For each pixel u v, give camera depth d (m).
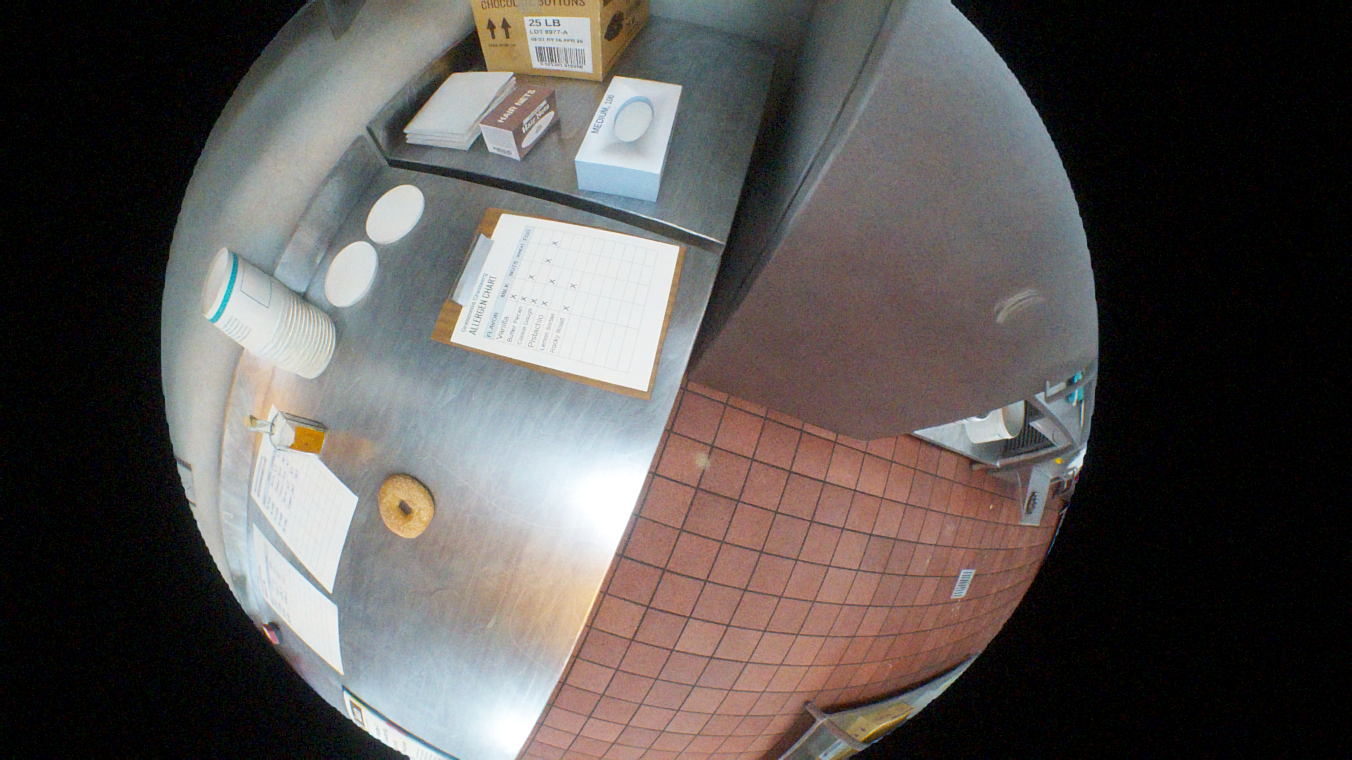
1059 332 0.285
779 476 1.330
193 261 0.239
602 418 0.498
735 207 0.599
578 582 0.434
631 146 0.546
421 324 0.532
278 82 0.268
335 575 0.404
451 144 0.623
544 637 0.406
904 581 1.163
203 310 0.245
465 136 0.608
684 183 0.610
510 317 0.531
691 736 0.957
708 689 1.056
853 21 0.273
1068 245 0.171
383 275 0.556
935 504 1.267
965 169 0.242
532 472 0.476
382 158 0.653
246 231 0.368
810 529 1.266
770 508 1.295
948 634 0.995
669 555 1.248
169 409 0.168
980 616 0.973
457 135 0.598
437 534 0.444
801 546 1.249
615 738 0.956
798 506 1.295
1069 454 0.551
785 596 1.188
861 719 0.691
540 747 0.908
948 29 0.116
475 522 0.453
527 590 0.427
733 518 1.286
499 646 0.397
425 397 0.500
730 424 1.387
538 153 0.628
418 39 0.541
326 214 0.536
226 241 0.323
